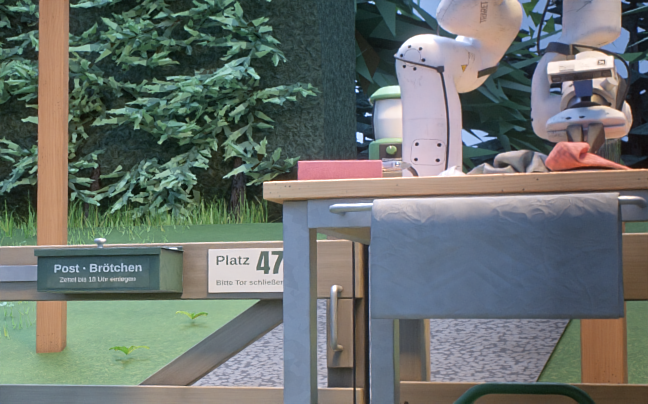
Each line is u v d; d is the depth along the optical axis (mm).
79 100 8413
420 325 3254
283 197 2588
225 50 8468
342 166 2647
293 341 2596
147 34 8266
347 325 3288
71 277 3356
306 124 8333
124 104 8629
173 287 3358
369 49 11185
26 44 8627
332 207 2512
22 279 3525
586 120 2585
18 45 8831
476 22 2943
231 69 7888
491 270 2408
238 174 8311
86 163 8338
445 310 2425
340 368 3309
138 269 3309
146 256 3306
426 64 2960
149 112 8338
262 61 8381
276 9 8326
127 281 3315
